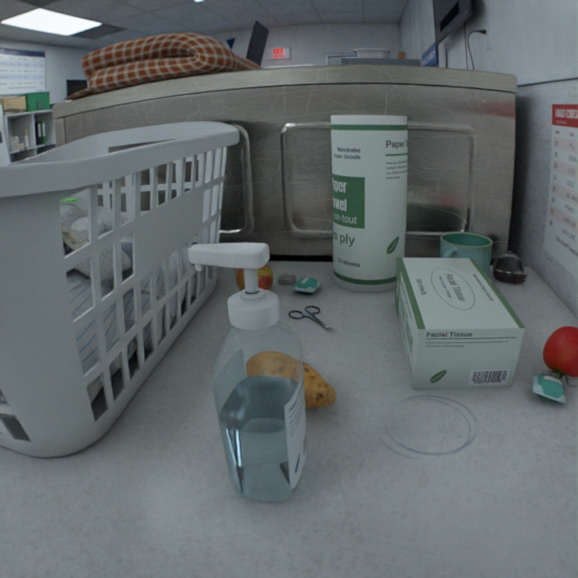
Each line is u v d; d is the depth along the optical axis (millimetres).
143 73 758
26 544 241
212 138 517
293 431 291
